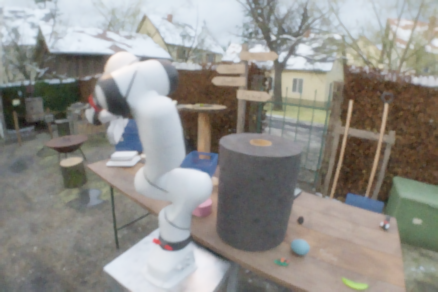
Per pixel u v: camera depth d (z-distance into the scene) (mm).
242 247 771
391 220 908
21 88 5965
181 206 629
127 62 525
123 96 452
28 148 4104
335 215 992
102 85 436
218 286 687
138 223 2039
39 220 1847
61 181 2747
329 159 2593
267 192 685
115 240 1616
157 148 506
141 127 485
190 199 620
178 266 670
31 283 1130
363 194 2459
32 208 2022
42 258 1387
